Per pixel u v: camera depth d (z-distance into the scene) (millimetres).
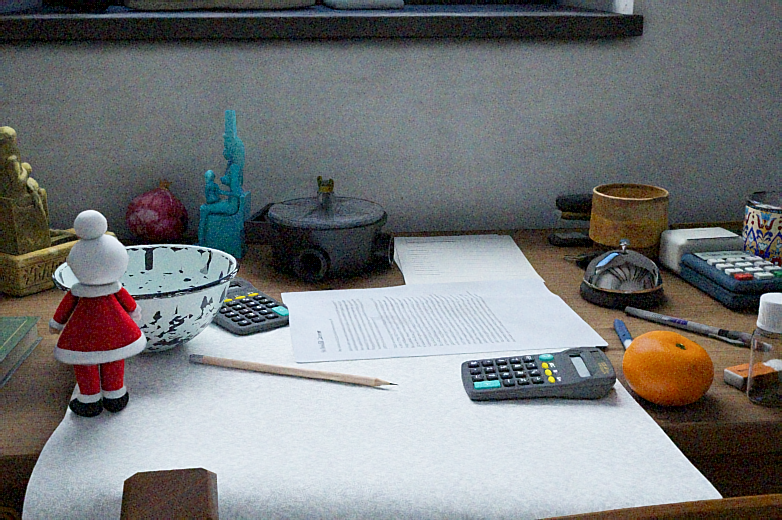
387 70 1308
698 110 1363
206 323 900
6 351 868
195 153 1310
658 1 1321
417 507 655
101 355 758
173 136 1301
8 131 1063
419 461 708
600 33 1308
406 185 1350
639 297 1042
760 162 1391
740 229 1346
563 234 1299
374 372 871
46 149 1290
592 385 811
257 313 989
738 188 1398
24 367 892
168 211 1254
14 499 783
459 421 777
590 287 1069
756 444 792
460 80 1321
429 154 1342
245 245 1243
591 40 1331
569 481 678
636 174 1378
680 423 785
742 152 1385
